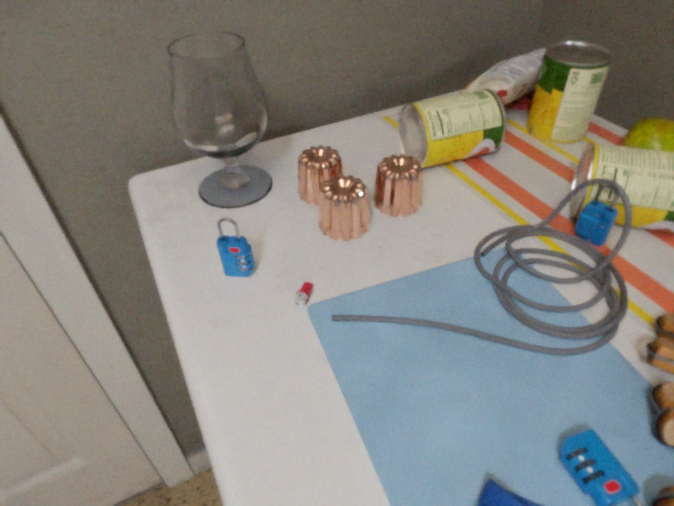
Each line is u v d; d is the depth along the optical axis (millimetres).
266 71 664
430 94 817
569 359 364
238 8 599
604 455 295
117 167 651
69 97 574
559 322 391
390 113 688
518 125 647
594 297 403
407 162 498
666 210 434
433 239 479
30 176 592
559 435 320
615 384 347
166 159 675
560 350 364
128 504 1135
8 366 763
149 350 879
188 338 398
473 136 539
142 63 588
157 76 604
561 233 471
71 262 685
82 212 666
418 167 489
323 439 327
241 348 387
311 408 345
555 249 460
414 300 415
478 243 464
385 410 338
